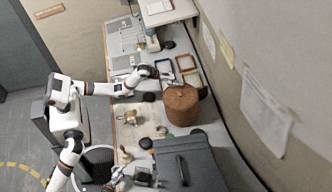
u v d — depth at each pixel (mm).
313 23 612
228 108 1269
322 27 601
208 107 1481
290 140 853
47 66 3307
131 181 1442
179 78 1708
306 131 774
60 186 1476
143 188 1383
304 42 643
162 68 1822
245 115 1051
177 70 1755
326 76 639
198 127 1439
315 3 597
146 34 1865
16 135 3262
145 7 1624
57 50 2872
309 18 615
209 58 1428
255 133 1038
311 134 766
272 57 747
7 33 3019
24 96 3652
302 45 650
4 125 3477
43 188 2632
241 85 1004
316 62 641
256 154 1123
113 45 2215
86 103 3063
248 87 941
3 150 3207
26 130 3236
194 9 1410
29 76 3510
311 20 613
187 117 1412
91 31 2609
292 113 772
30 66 3362
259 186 1182
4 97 3784
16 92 3792
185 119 1424
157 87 1751
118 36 2257
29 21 2640
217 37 1155
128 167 1504
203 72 1715
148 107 1690
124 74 1946
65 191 2501
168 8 1507
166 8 1516
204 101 1517
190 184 1150
